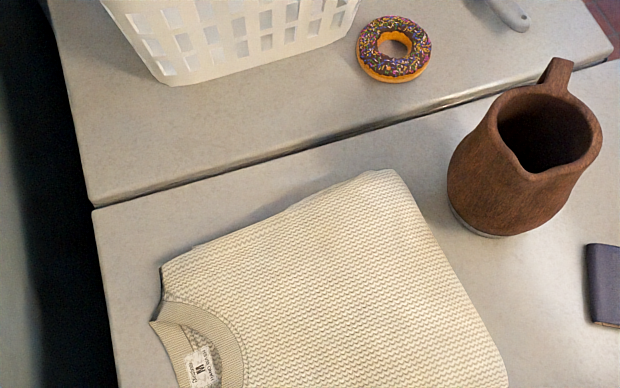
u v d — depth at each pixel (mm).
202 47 728
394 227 660
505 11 814
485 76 811
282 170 752
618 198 733
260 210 728
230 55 769
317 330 630
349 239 657
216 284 655
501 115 630
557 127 631
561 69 609
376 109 791
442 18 855
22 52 1155
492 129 571
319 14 752
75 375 920
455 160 660
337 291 639
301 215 679
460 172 643
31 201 942
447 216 724
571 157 621
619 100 792
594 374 647
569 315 673
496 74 813
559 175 551
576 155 605
